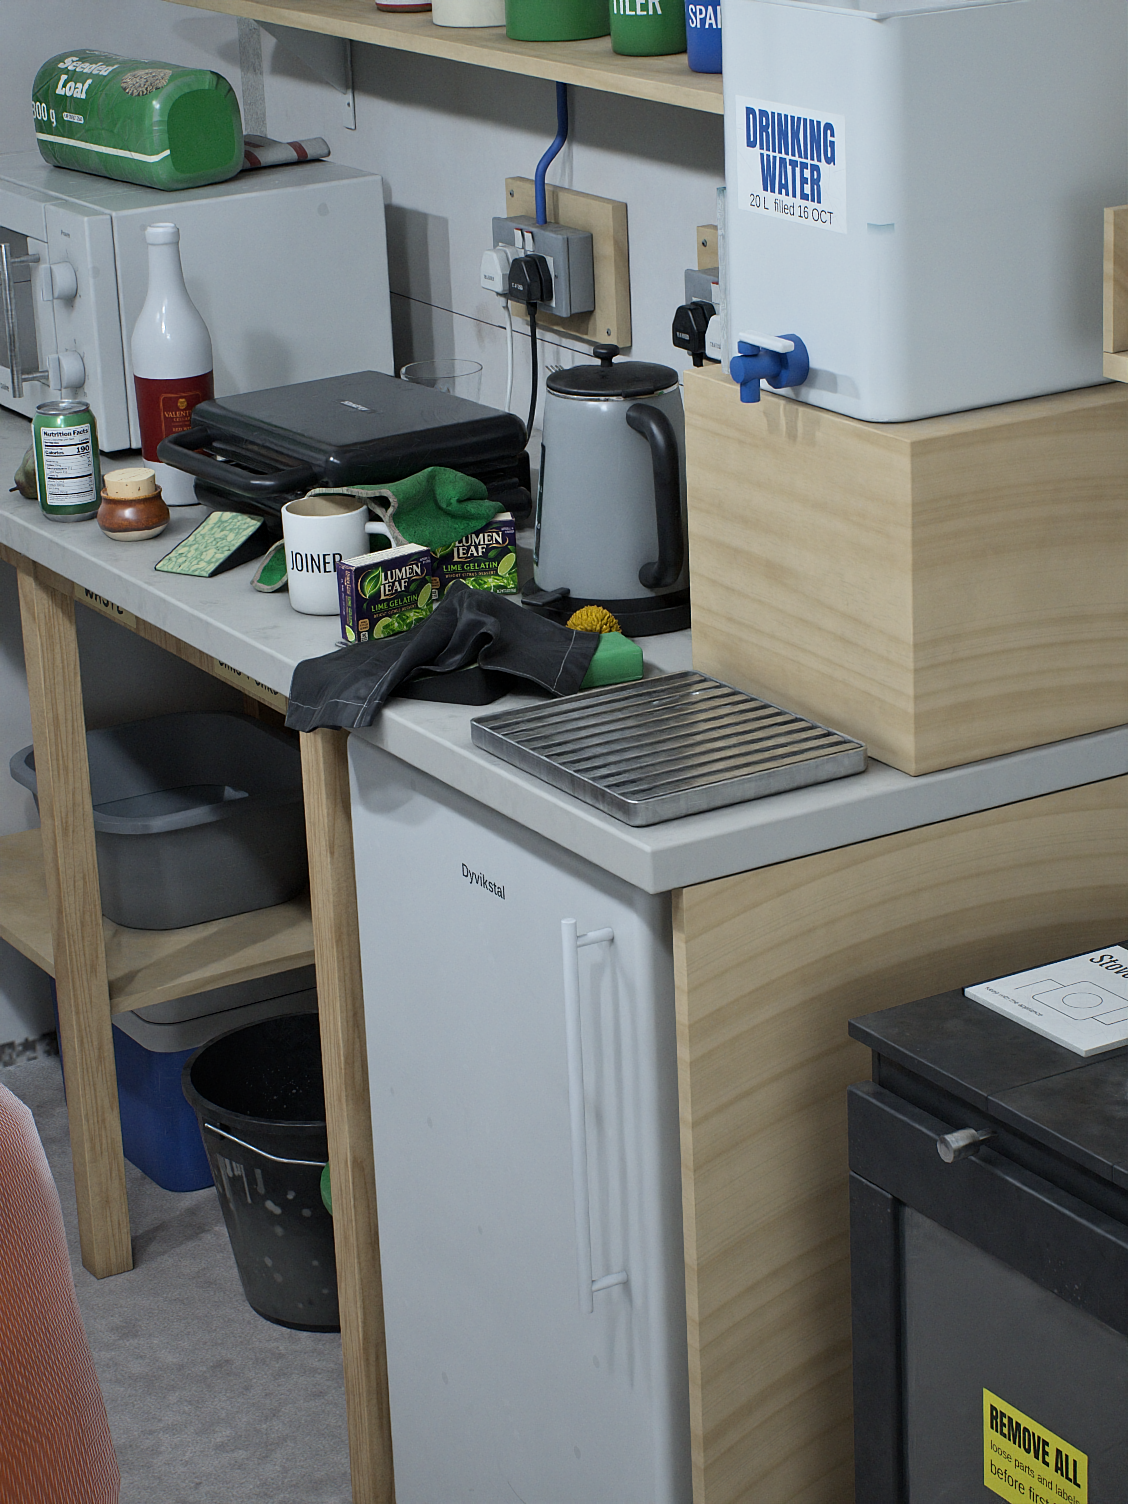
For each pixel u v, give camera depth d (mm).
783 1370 2910
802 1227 2882
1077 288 2848
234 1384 3820
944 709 2831
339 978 3334
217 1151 3873
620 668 3087
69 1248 4141
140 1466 3666
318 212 3953
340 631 3277
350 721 3061
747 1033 2802
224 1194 3906
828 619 2892
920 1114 2657
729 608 3019
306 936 4159
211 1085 3990
